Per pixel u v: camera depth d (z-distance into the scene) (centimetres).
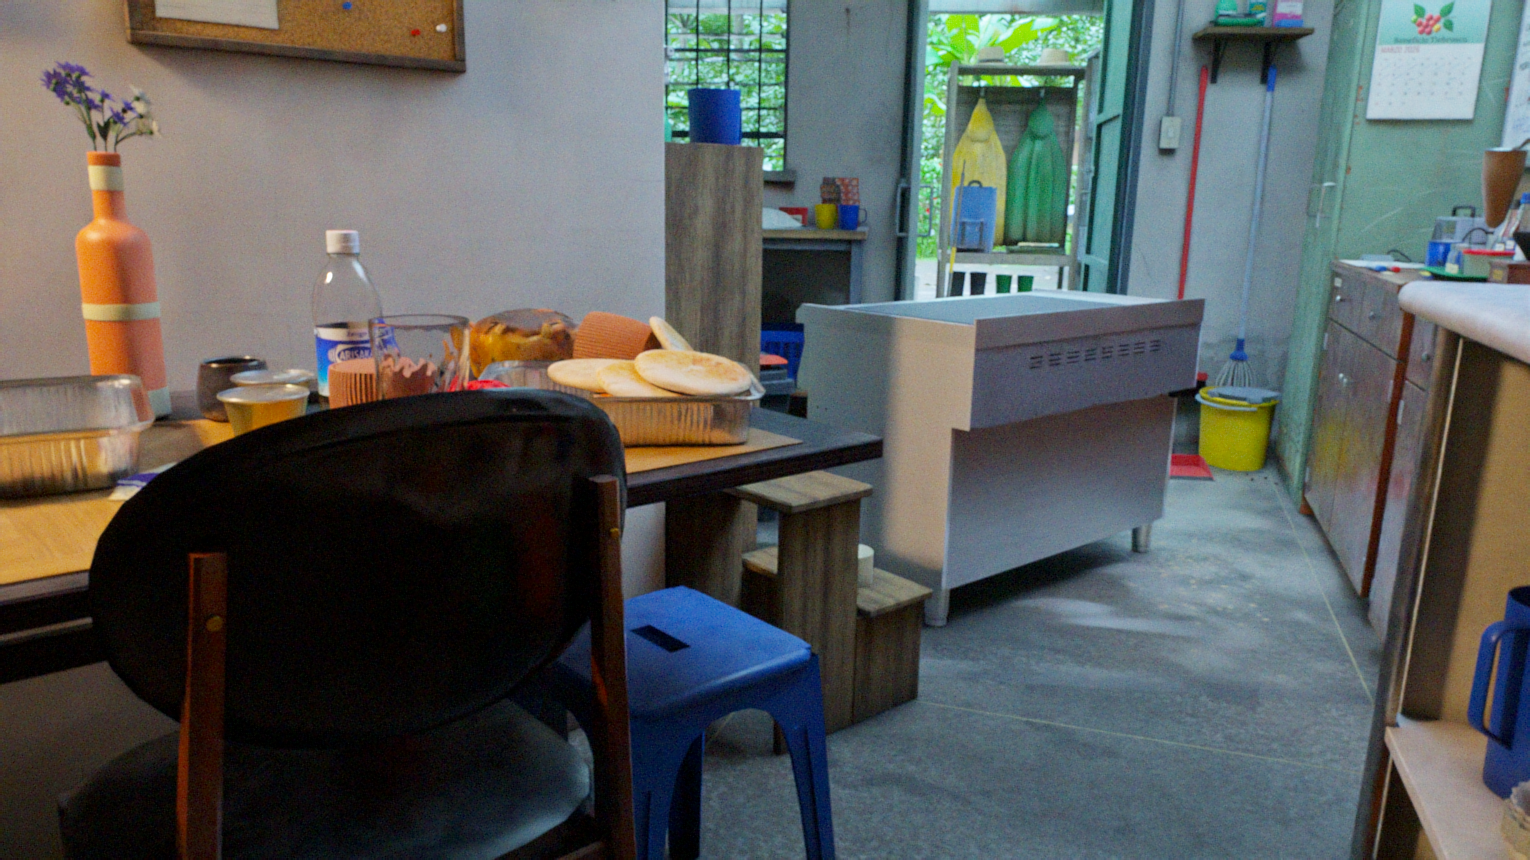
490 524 81.9
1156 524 347.5
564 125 182.7
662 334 146.3
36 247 138.3
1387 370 260.7
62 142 138.0
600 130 187.3
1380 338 271.2
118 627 71.1
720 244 217.1
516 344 156.3
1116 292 459.7
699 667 129.5
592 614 94.0
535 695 134.1
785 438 124.9
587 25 182.0
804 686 135.7
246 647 74.2
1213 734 211.7
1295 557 318.1
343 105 159.2
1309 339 362.6
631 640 136.9
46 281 139.6
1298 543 331.2
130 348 125.1
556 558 88.5
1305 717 219.4
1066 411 267.2
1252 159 437.9
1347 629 265.2
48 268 139.5
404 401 74.9
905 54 442.5
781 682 133.0
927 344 248.7
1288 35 413.0
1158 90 435.7
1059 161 725.0
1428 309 125.6
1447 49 321.0
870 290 465.6
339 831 94.4
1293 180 438.1
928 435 252.3
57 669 113.0
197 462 69.5
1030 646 251.3
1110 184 496.1
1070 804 186.2
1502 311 103.9
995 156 726.6
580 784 104.2
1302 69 428.5
